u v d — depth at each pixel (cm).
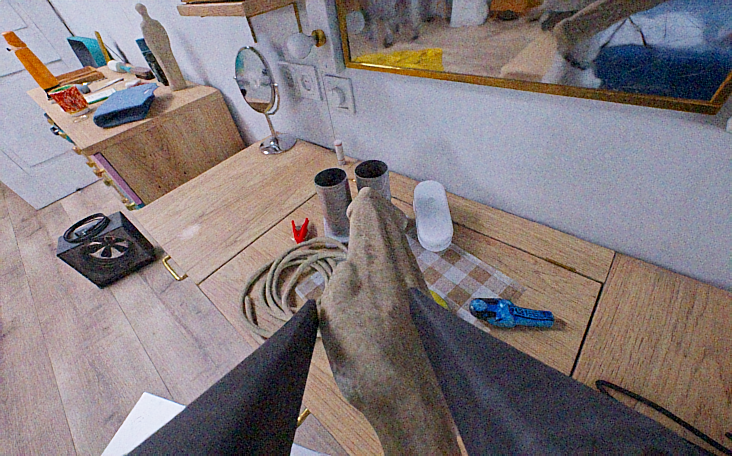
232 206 71.1
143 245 163.7
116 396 118.2
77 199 234.6
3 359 138.0
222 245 61.7
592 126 40.6
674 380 34.4
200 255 60.5
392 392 9.5
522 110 45.3
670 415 31.8
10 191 261.2
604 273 45.2
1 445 111.1
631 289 42.8
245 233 63.4
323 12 54.9
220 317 137.7
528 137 47.1
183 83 111.6
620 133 39.1
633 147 39.1
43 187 227.4
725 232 38.1
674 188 38.8
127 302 152.0
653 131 36.8
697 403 32.6
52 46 203.4
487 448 5.0
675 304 40.5
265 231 63.1
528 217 56.0
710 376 34.2
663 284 42.7
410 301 12.1
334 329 11.2
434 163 63.2
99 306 152.7
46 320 151.1
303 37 54.2
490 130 50.6
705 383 33.8
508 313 40.4
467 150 55.9
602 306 41.7
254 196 72.7
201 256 60.3
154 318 142.5
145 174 99.1
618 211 45.0
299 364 8.7
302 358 9.1
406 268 17.2
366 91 63.5
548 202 51.6
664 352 36.6
